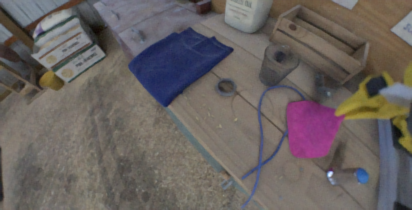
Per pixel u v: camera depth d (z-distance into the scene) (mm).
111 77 1541
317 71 373
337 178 209
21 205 789
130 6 875
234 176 252
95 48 1530
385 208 172
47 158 1047
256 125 295
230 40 440
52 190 904
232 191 964
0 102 1411
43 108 1344
